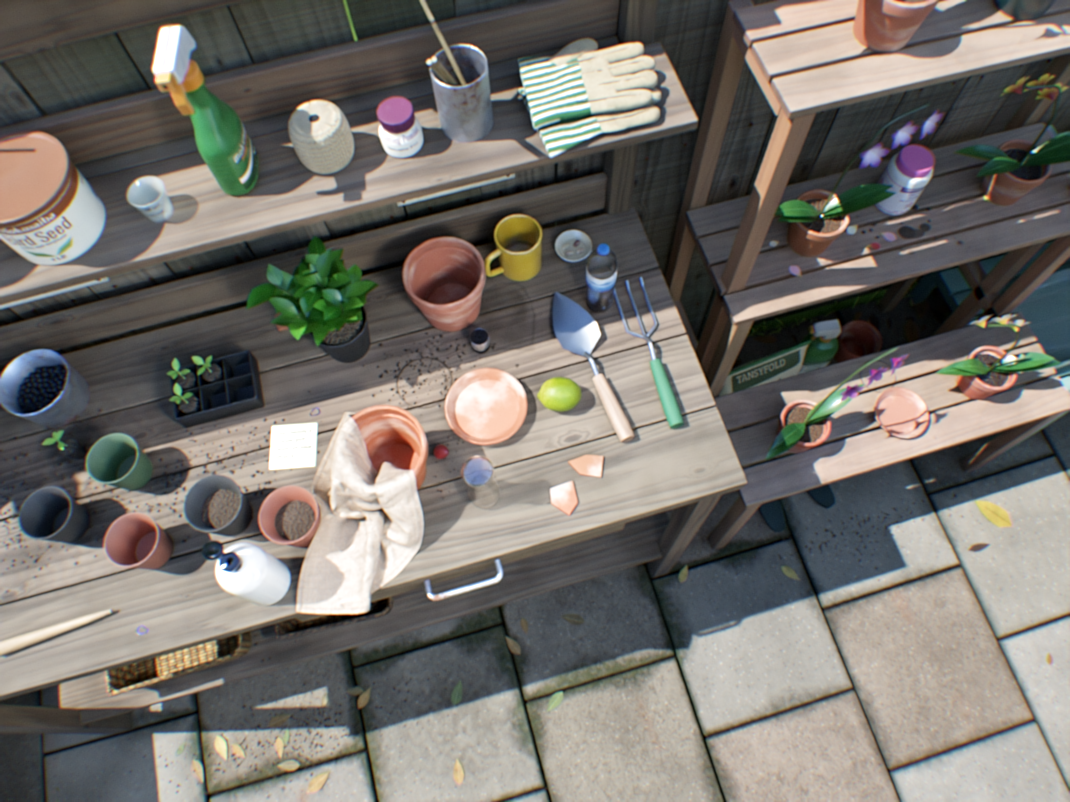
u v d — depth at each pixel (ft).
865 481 7.107
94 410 4.438
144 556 4.080
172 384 4.339
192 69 2.893
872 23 3.416
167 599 4.001
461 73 3.315
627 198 4.768
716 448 4.247
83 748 6.375
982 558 6.798
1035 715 6.291
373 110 3.561
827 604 6.684
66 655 3.900
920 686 6.397
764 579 6.785
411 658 6.603
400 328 4.594
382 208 4.560
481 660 6.582
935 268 4.895
